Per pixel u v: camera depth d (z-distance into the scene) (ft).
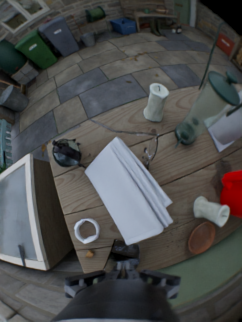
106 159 0.923
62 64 5.159
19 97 5.050
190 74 2.597
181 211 0.816
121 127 1.057
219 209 0.427
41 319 0.602
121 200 0.850
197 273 0.521
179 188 0.839
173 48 2.680
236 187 0.419
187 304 0.308
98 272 0.397
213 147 0.693
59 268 1.892
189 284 0.472
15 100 4.950
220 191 0.649
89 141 1.168
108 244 1.040
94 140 1.149
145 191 0.759
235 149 0.550
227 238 0.567
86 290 0.174
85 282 0.333
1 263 2.237
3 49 2.877
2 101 4.531
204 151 0.741
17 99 5.008
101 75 4.183
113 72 3.980
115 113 1.082
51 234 1.751
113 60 3.992
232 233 0.548
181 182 0.835
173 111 0.862
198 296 0.291
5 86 5.591
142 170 0.808
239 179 0.343
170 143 0.883
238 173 0.359
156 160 0.931
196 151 0.778
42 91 5.442
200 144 0.758
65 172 1.258
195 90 0.728
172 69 2.943
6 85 5.692
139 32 3.311
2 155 4.827
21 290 1.163
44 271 1.827
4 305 0.657
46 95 5.280
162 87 0.596
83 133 1.197
